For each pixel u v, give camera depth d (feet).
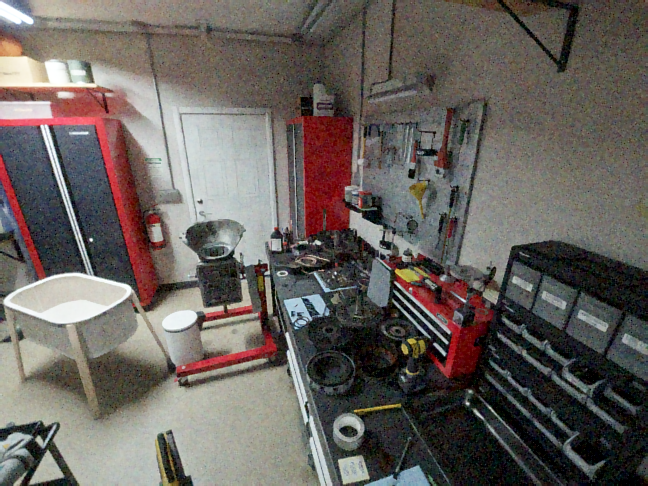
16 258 9.292
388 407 3.424
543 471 2.613
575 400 2.648
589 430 2.460
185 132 9.768
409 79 4.687
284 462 5.475
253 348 8.473
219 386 7.162
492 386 3.627
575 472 2.638
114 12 6.955
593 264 2.624
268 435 5.985
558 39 2.940
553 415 2.865
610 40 2.514
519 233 3.665
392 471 2.781
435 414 3.358
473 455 2.908
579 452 2.586
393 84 5.161
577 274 2.460
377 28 6.477
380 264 5.373
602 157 2.701
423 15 4.938
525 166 3.486
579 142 2.881
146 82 8.932
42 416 6.223
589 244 2.896
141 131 9.367
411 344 3.401
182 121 9.624
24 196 7.799
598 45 2.609
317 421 3.381
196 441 5.831
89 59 8.300
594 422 2.428
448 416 3.336
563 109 2.989
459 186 4.603
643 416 2.071
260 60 9.650
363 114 7.672
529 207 3.496
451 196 4.581
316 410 3.425
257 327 9.402
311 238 8.763
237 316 9.961
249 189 11.089
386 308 5.120
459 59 4.290
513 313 3.133
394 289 5.088
